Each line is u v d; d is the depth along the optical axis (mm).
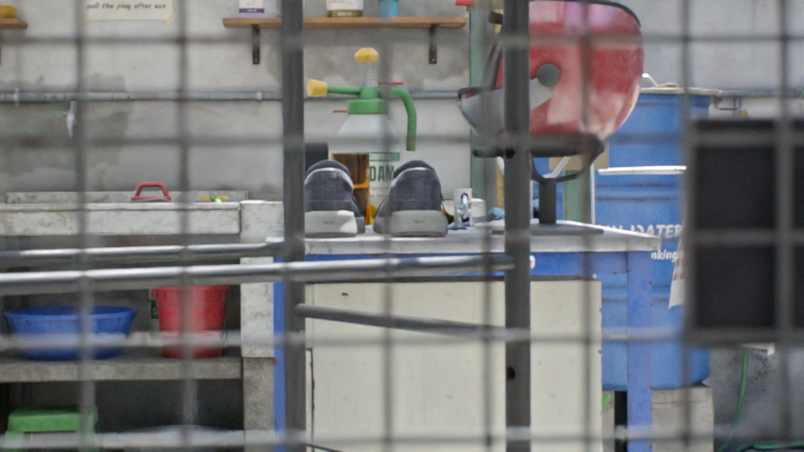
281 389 2365
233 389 5499
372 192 3095
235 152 5480
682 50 417
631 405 2391
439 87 5508
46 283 1519
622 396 5429
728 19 5550
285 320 414
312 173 2408
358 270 1709
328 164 2486
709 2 5546
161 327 5052
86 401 412
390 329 415
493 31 5429
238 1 5468
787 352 420
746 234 421
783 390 421
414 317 1996
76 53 410
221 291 5047
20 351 5083
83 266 411
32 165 5448
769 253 424
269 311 4869
